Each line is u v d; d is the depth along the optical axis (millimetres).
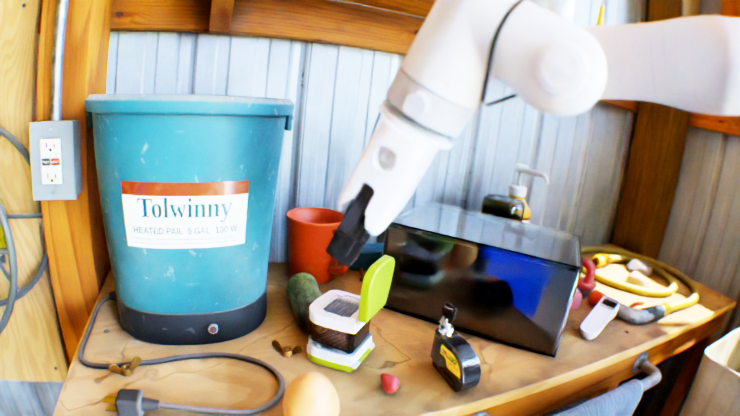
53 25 470
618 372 663
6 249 450
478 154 1050
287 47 794
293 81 840
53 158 492
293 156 888
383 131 340
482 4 277
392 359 574
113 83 685
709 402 591
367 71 878
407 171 343
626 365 668
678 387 980
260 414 433
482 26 281
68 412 360
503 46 279
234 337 567
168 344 526
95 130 440
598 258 1026
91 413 370
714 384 585
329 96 866
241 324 571
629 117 1268
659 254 1307
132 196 448
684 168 1199
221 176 478
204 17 679
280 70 805
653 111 1142
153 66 707
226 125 459
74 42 494
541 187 1175
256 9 710
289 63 814
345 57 847
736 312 1021
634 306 771
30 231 641
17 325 671
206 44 731
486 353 608
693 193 1174
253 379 491
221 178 479
